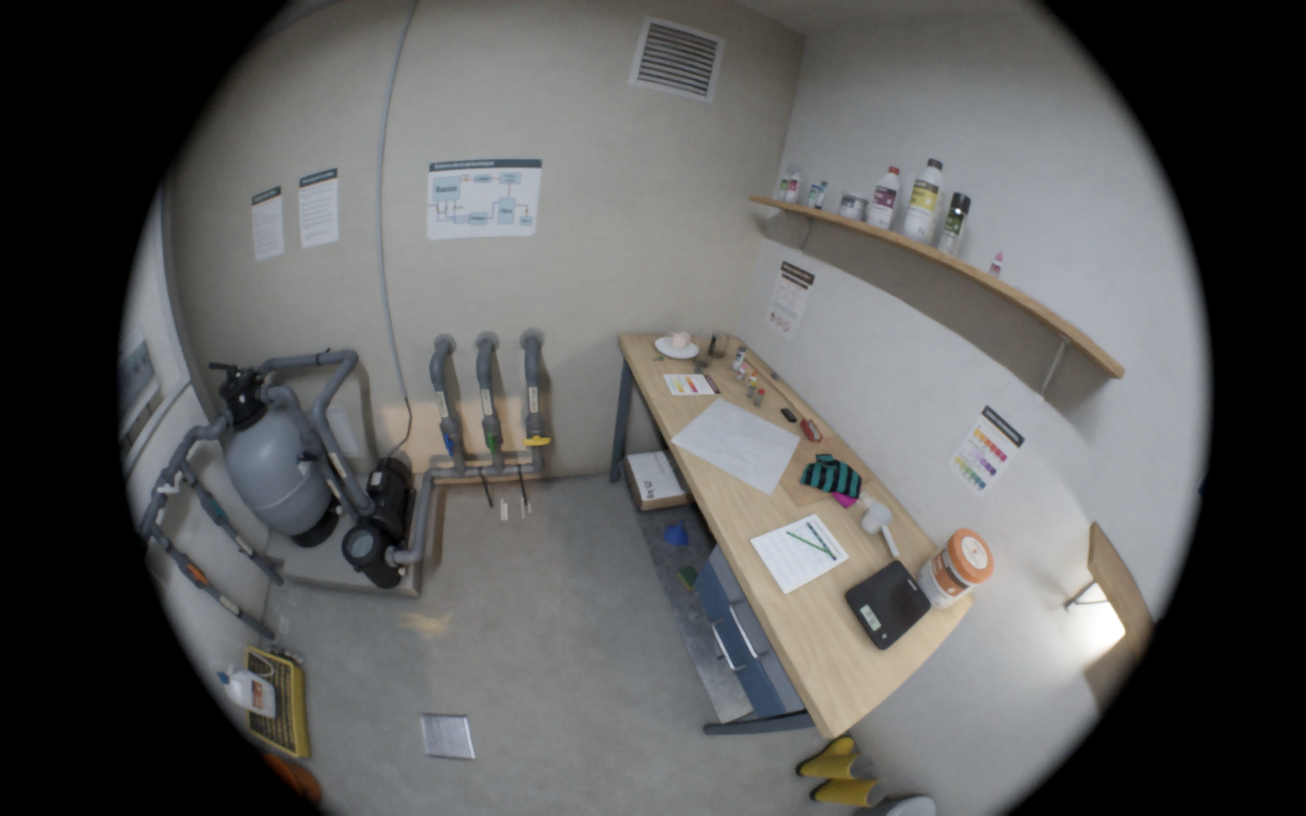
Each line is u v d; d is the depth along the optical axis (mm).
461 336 1221
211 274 425
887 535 669
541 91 790
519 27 591
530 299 1247
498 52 634
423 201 869
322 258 779
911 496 803
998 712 279
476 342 1256
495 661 935
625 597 1328
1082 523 289
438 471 1323
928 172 535
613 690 952
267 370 748
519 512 1592
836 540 705
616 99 890
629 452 1921
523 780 531
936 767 333
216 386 651
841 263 1021
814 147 1012
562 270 1226
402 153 728
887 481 893
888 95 636
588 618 1208
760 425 1056
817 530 722
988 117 373
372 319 1016
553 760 641
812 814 437
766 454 933
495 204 985
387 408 1246
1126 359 204
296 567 762
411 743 483
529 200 1023
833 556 658
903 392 843
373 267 912
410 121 668
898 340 848
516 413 1524
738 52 850
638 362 1261
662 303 1455
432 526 1366
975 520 592
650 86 884
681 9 684
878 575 600
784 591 578
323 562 869
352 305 944
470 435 1499
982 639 461
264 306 705
